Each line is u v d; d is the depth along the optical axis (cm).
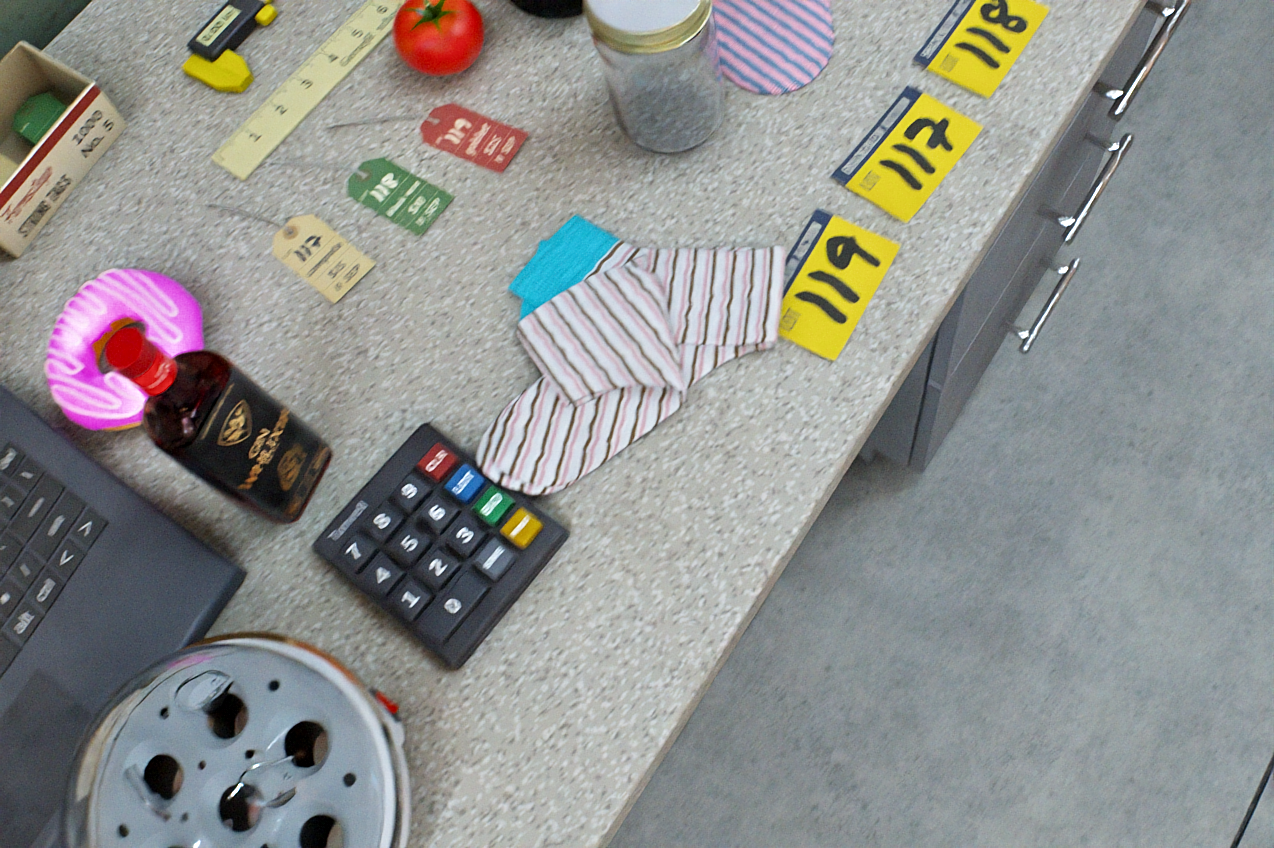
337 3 77.3
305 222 69.5
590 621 58.9
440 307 66.9
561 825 54.6
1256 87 166.8
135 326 66.5
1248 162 161.0
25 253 68.8
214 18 75.2
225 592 58.2
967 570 135.5
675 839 122.7
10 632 56.4
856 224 69.4
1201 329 149.5
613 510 61.5
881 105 73.3
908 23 76.2
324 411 64.1
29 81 72.3
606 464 62.6
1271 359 147.5
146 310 63.3
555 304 66.0
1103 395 145.4
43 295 67.5
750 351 65.4
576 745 56.2
